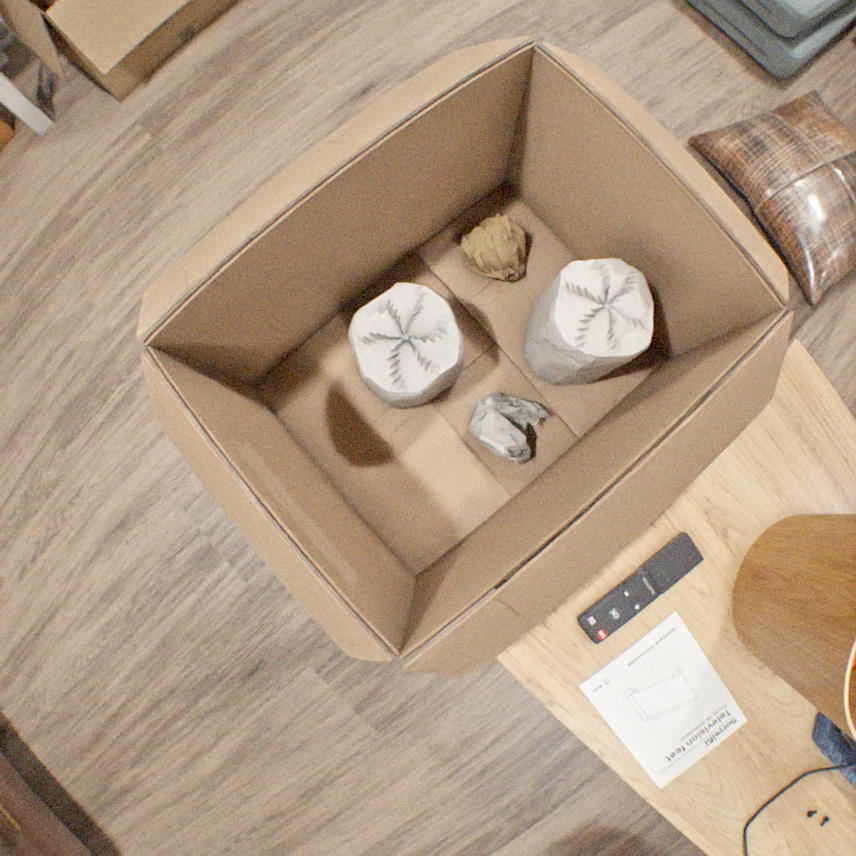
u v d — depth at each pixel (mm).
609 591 702
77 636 1141
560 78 464
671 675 704
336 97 1181
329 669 1140
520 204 746
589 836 1126
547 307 575
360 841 1126
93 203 1174
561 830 1127
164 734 1134
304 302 631
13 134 1175
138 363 1161
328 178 444
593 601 709
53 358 1162
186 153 1177
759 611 621
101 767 1129
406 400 635
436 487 734
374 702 1138
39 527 1149
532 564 431
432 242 745
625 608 691
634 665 704
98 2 849
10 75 1191
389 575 624
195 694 1137
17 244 1171
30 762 1127
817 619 488
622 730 701
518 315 742
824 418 717
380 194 532
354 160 445
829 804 696
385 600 529
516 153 655
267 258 481
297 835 1126
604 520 463
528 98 535
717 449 545
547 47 449
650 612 709
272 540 464
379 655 443
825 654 459
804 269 1044
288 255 506
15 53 1194
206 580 1146
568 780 1132
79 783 1127
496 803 1130
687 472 526
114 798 1126
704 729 701
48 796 1124
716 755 701
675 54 1188
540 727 1136
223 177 1175
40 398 1159
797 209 1028
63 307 1166
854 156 1003
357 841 1126
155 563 1147
